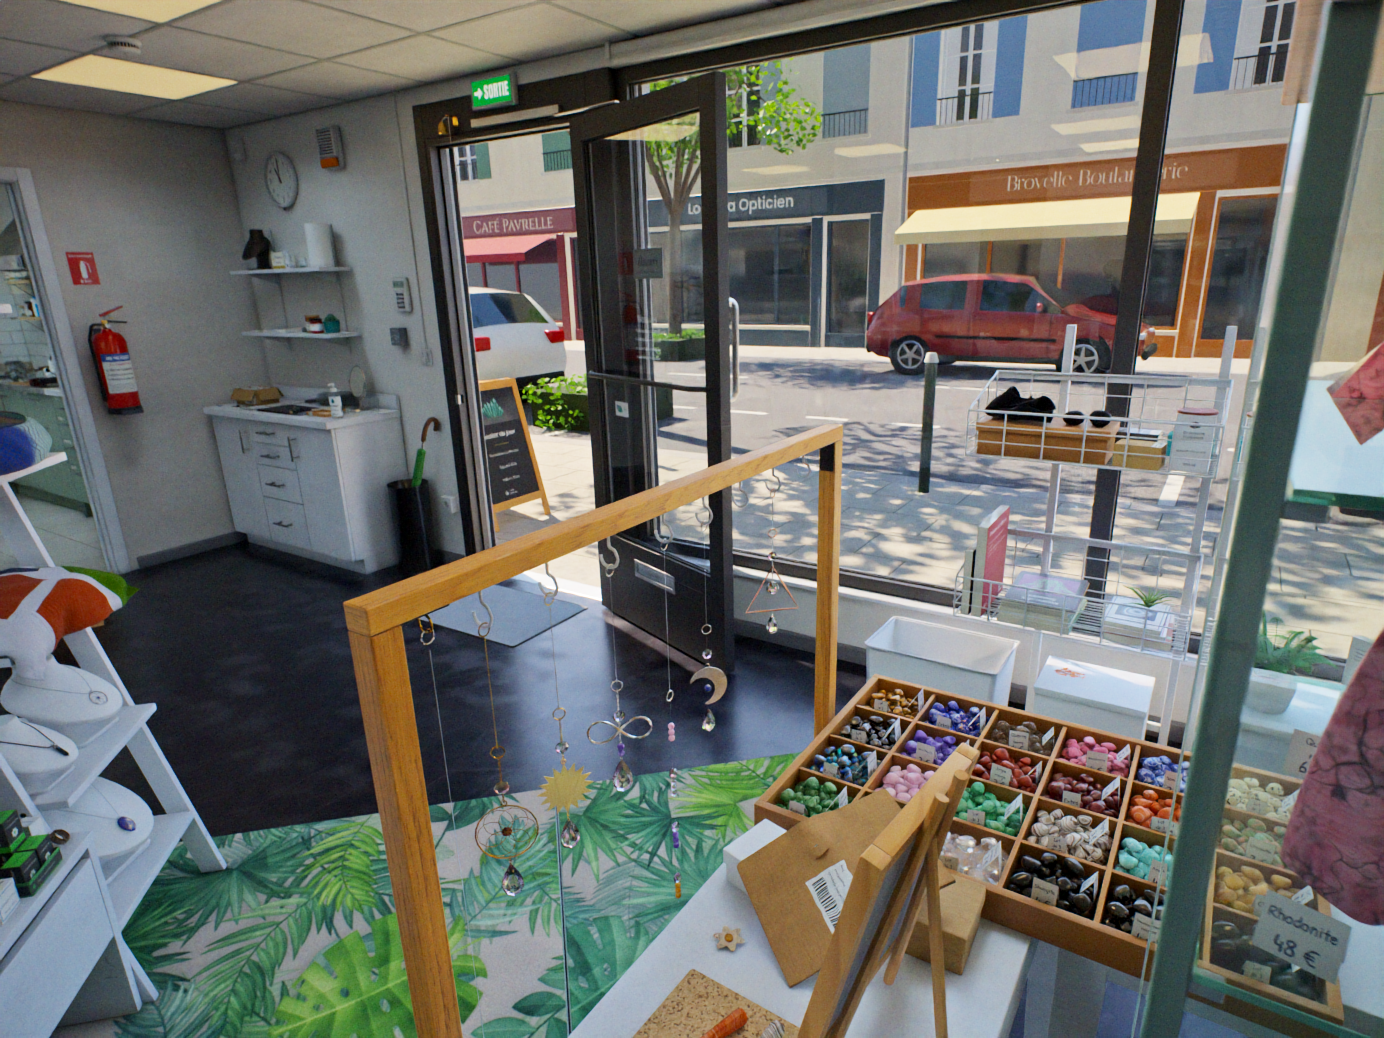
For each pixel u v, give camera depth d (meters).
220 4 2.581
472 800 2.439
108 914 1.667
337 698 3.070
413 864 0.626
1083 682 2.471
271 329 4.589
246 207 4.684
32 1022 1.412
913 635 2.888
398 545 4.366
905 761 1.178
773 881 0.924
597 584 4.163
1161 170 2.337
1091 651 2.745
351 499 4.244
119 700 1.882
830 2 2.585
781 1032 0.778
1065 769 1.157
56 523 5.497
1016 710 1.288
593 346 3.439
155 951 1.909
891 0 2.495
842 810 0.967
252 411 4.468
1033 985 1.362
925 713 1.309
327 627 3.713
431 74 3.506
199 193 4.543
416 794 0.619
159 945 1.926
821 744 1.220
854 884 0.616
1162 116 2.281
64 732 1.834
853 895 0.619
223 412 4.562
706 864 2.150
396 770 0.600
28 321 6.619
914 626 2.879
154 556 4.610
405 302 4.122
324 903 2.045
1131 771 1.132
